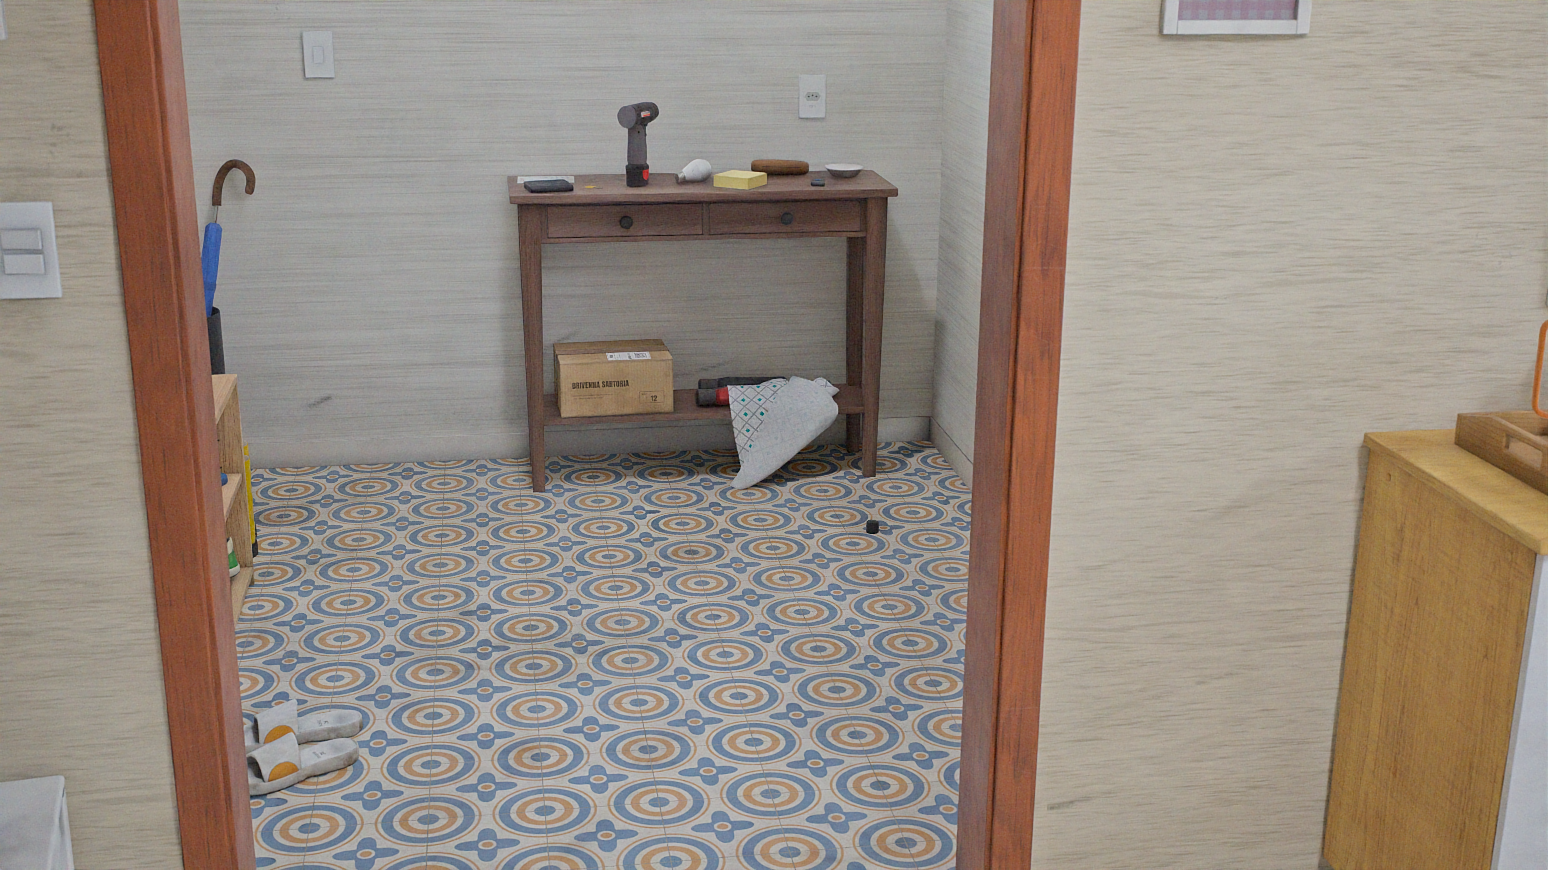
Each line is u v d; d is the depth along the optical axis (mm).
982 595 2551
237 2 4473
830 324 4989
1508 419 2420
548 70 4651
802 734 3353
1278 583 2546
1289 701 2608
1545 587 2097
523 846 2954
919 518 4505
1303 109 2338
